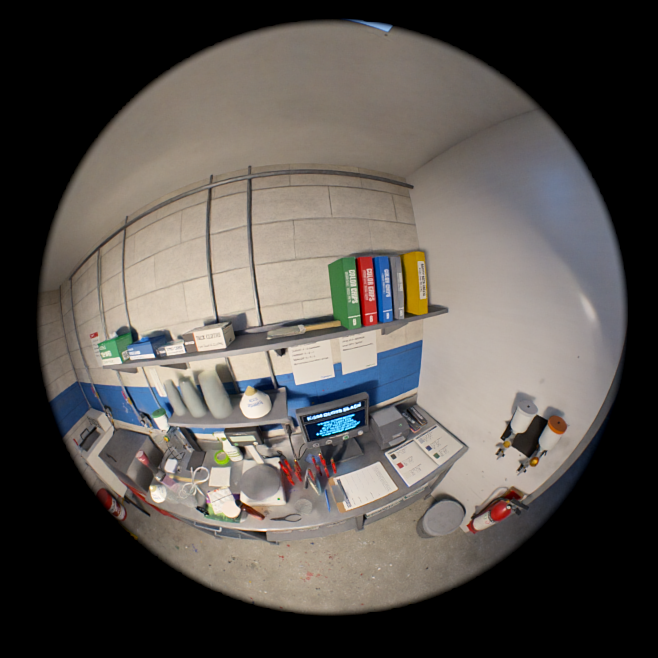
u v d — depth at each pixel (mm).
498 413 467
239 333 717
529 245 292
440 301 860
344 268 590
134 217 404
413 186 796
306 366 864
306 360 858
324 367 892
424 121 303
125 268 453
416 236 918
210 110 151
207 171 485
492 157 258
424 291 707
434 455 634
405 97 198
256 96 174
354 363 938
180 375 672
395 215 857
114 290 433
